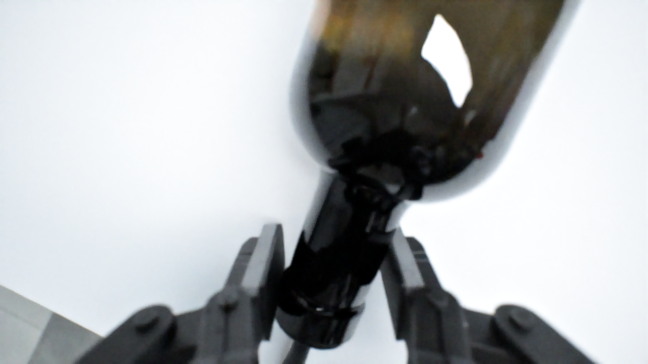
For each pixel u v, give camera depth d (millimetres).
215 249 141
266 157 143
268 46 146
